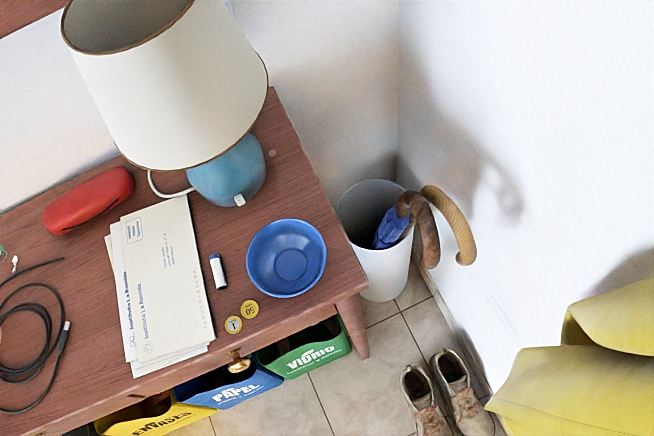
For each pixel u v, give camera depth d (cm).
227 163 58.8
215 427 131.6
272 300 59.9
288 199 65.9
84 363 58.8
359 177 118.2
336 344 117.3
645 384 23.1
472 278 99.0
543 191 56.3
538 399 35.6
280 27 68.2
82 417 65.2
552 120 48.2
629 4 31.7
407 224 78.8
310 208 64.9
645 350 21.7
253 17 64.5
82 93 62.0
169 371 57.3
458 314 123.3
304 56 75.4
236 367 63.7
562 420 30.5
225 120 45.7
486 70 57.2
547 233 59.6
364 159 111.7
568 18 38.8
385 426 126.9
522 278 73.3
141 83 38.5
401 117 99.7
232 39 43.5
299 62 76.1
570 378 32.4
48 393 57.4
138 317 59.8
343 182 116.8
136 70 37.4
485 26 52.7
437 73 72.0
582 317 34.2
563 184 51.3
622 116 37.6
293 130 71.0
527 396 38.2
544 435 36.3
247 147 60.8
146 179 70.4
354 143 104.0
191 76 40.3
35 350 60.3
